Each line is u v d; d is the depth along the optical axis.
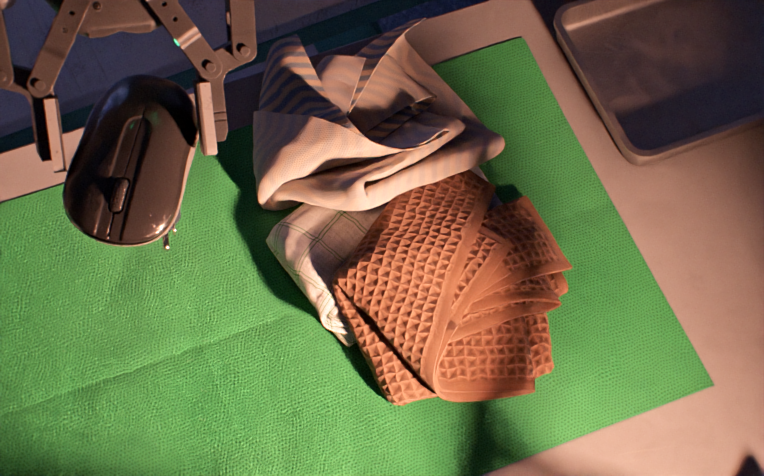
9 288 1.058
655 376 1.050
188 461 1.006
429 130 1.097
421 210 1.064
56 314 1.051
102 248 1.076
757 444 1.031
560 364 1.050
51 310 1.052
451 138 1.113
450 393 1.017
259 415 1.023
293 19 1.350
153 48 1.328
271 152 1.082
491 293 1.040
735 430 1.035
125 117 0.814
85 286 1.062
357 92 1.112
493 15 1.187
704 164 1.133
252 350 1.044
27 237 1.077
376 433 1.021
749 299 1.082
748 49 1.182
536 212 1.099
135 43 1.330
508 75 1.161
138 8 0.797
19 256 1.070
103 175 0.801
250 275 1.071
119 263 1.071
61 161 0.803
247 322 1.054
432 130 1.095
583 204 1.111
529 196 1.112
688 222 1.109
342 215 1.070
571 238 1.097
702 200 1.118
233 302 1.061
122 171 0.803
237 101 1.140
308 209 1.074
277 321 1.056
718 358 1.059
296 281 1.062
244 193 1.102
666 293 1.081
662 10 1.196
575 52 1.144
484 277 1.037
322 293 1.035
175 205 0.811
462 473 1.010
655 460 1.022
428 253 1.034
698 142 1.115
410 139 1.097
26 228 1.081
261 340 1.048
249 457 1.009
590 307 1.072
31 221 1.083
